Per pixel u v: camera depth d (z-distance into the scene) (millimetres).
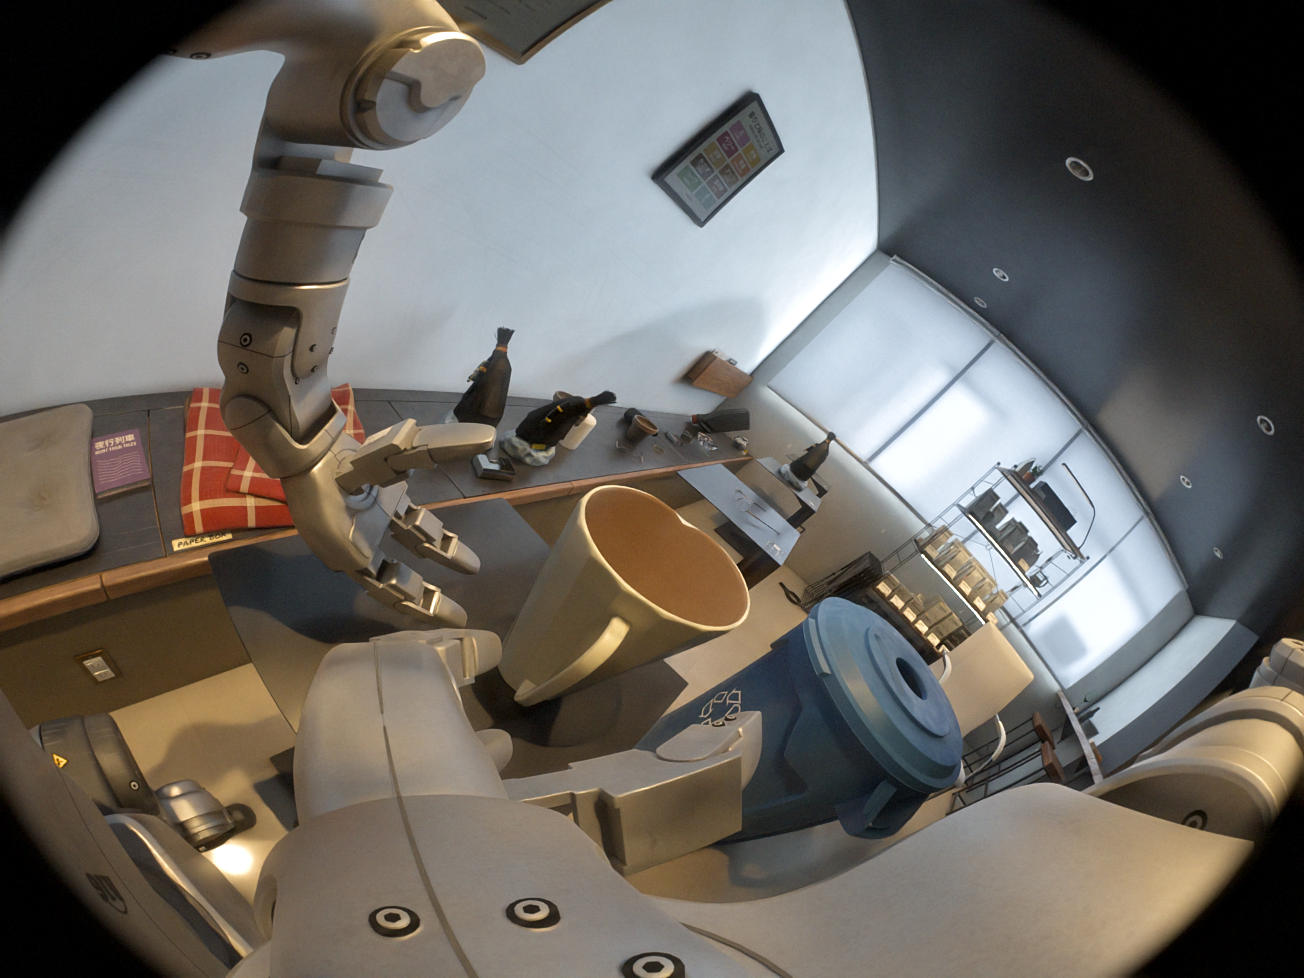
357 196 102
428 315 873
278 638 234
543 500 1129
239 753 485
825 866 1022
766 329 2389
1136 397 1157
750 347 2483
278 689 207
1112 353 1119
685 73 547
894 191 1446
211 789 380
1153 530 1654
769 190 1177
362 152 402
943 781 586
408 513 300
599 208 892
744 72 587
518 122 526
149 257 253
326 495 198
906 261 2162
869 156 1216
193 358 480
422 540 292
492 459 1033
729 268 1540
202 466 426
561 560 261
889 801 620
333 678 69
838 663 711
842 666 703
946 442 2378
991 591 2196
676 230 1146
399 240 638
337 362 789
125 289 251
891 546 2734
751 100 692
